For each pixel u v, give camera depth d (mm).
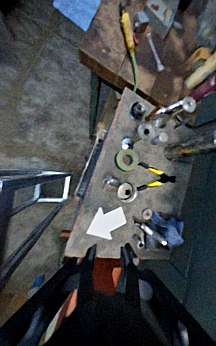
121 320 55
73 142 1120
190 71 455
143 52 375
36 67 1012
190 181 406
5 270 264
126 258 109
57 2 1081
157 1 396
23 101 974
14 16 957
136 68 337
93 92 475
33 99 1001
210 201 322
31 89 996
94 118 697
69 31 1118
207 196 337
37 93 1012
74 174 1120
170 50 420
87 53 306
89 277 75
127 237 294
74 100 1128
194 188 381
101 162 275
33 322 52
